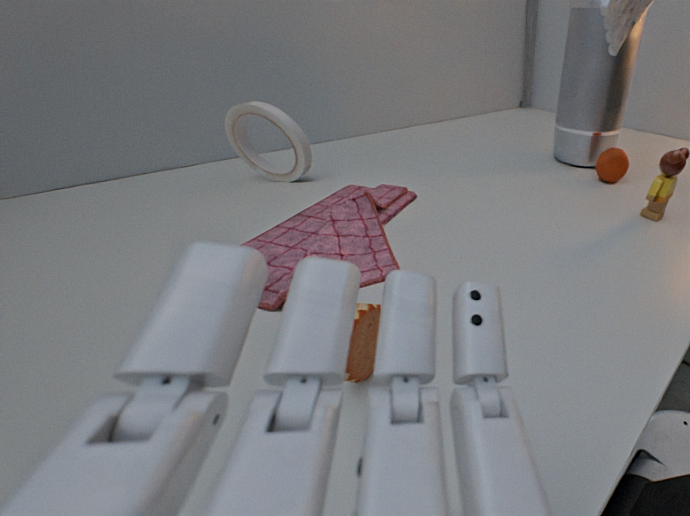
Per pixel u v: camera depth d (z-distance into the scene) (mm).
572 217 401
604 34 426
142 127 428
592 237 364
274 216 369
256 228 347
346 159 532
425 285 81
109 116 404
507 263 316
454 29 698
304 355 61
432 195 435
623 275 309
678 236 375
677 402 1035
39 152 377
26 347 214
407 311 75
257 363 212
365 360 192
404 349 70
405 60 649
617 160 474
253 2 454
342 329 67
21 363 204
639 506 460
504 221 385
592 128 501
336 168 498
